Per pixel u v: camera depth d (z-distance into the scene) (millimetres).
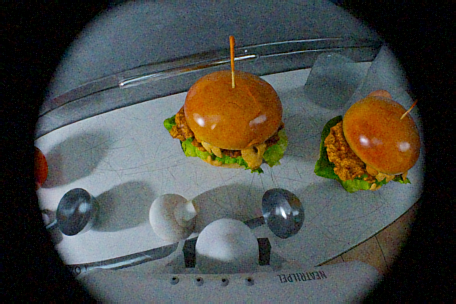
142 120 258
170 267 115
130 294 83
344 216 195
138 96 269
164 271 111
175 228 154
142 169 221
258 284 93
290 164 226
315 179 217
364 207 200
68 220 177
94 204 175
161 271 111
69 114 245
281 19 305
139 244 179
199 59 249
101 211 194
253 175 219
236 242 129
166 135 246
